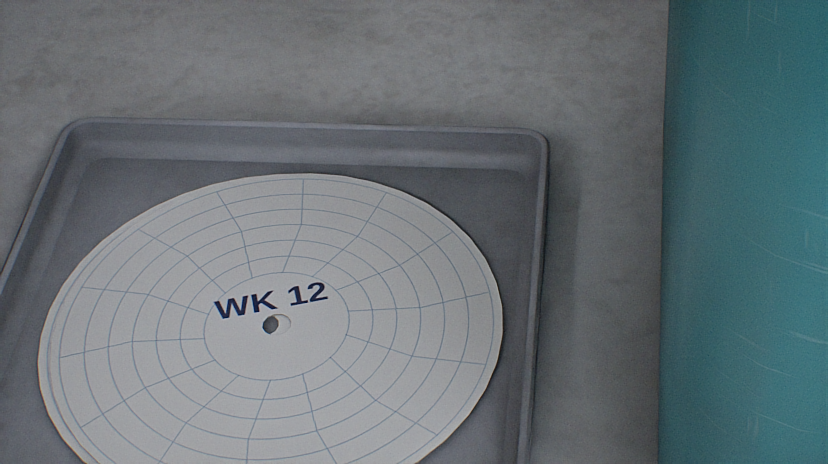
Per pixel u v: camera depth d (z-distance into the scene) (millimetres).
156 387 451
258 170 522
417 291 473
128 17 597
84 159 531
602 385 448
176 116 551
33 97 564
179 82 565
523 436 416
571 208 504
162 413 444
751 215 272
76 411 446
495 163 517
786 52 243
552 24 578
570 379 451
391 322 465
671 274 324
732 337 298
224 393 448
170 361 458
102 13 600
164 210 507
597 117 537
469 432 435
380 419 438
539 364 456
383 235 492
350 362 454
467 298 470
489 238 492
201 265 487
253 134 523
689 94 277
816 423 301
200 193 512
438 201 506
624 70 555
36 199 499
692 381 321
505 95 549
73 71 574
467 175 514
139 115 553
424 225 495
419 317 465
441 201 506
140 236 499
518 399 441
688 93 278
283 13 593
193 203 509
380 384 447
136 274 486
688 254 301
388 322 465
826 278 271
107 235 503
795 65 243
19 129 551
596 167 518
